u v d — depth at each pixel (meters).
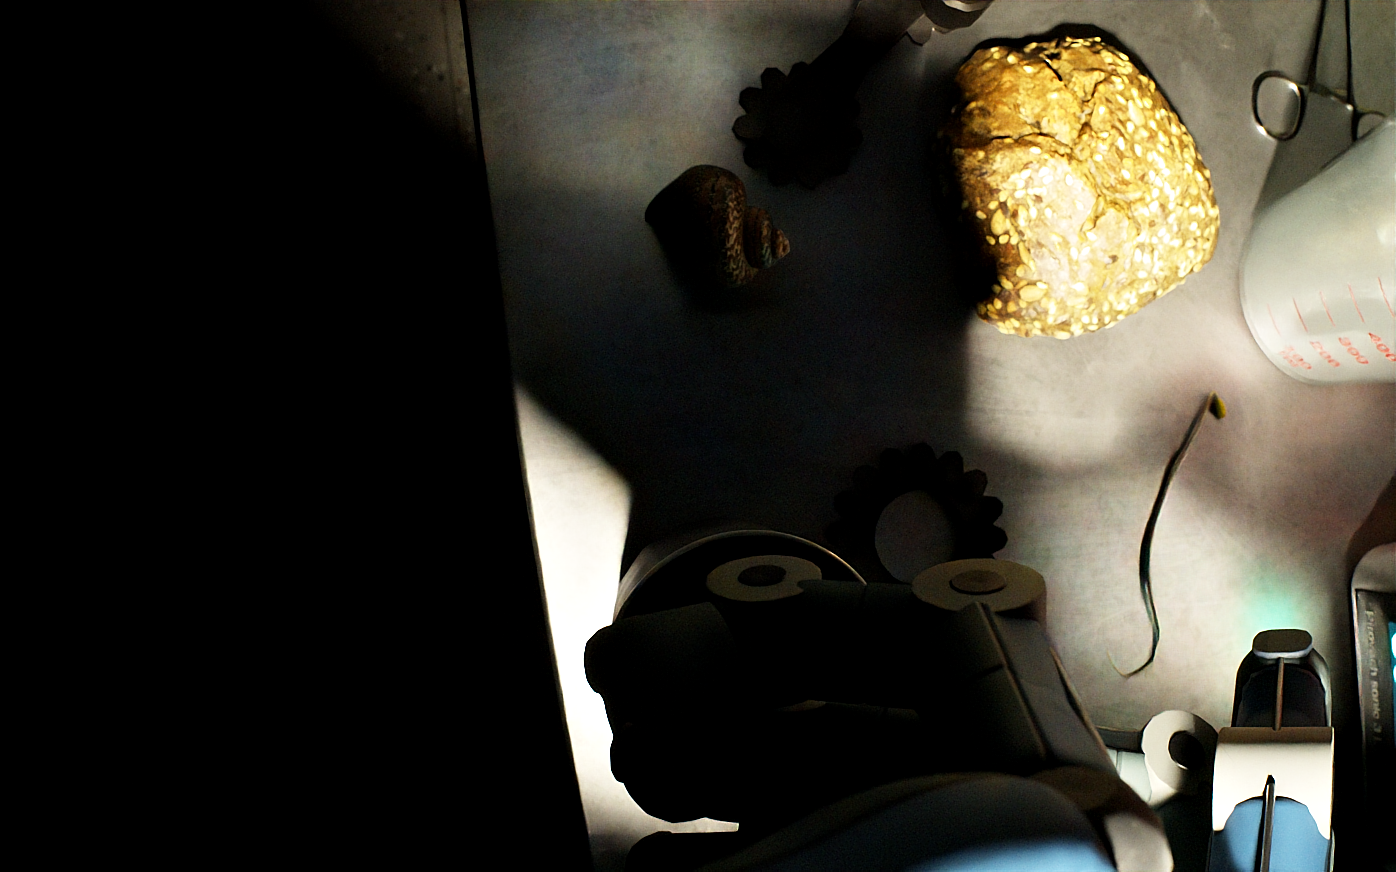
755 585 0.233
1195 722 0.299
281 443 1.282
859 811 0.139
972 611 0.206
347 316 1.291
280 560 1.277
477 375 1.297
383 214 1.297
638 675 0.217
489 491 1.294
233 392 1.280
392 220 1.297
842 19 0.436
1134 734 0.300
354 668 1.157
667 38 0.431
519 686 1.288
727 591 0.231
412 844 1.040
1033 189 0.402
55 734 0.972
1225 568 0.438
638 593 0.305
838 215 0.433
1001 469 0.433
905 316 0.433
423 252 1.298
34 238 1.270
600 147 0.429
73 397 1.268
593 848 0.420
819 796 0.243
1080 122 0.402
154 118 1.284
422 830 1.052
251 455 1.279
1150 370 0.438
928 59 0.437
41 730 1.024
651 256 0.428
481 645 1.288
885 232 0.434
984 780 0.144
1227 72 0.445
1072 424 0.436
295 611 1.203
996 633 0.197
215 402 1.278
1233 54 0.445
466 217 1.302
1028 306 0.413
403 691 1.164
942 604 0.213
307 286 1.289
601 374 0.426
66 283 1.271
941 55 0.438
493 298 1.301
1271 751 0.255
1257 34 0.446
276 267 1.287
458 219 1.301
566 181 0.427
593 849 0.420
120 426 1.271
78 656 1.153
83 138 1.278
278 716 1.036
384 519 1.286
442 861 1.069
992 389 0.434
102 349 1.272
